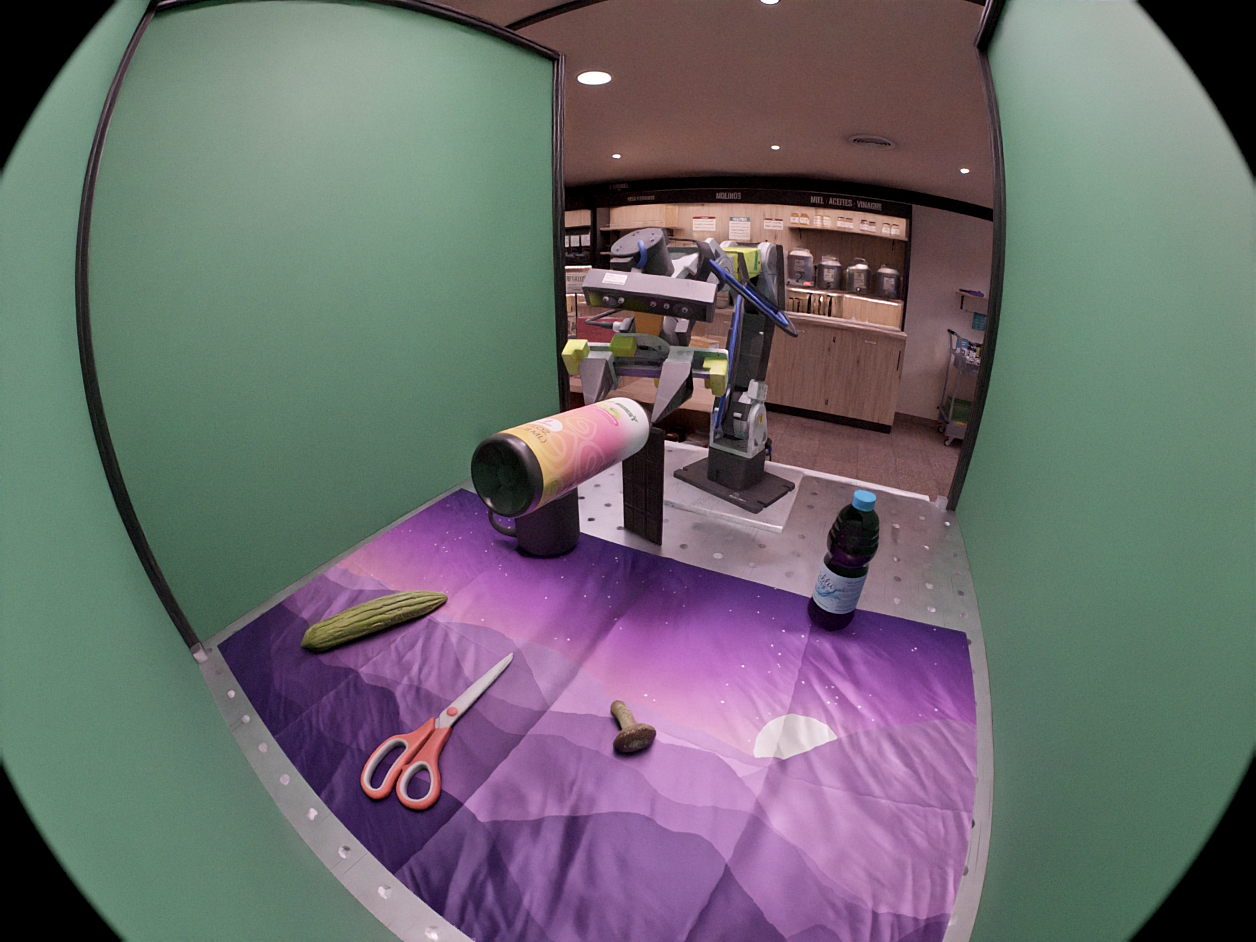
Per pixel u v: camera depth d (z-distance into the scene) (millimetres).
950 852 197
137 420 283
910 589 514
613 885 228
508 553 612
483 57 547
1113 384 210
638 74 1526
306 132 364
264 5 176
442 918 185
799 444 3336
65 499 96
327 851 210
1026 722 239
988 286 2993
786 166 3102
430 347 677
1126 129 84
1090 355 251
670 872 237
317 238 447
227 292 358
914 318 3498
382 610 446
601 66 1432
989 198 2392
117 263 204
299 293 451
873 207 3050
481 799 290
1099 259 209
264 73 259
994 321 540
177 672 216
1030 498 374
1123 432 193
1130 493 177
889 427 3549
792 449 3247
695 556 607
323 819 237
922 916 152
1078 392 277
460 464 796
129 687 95
